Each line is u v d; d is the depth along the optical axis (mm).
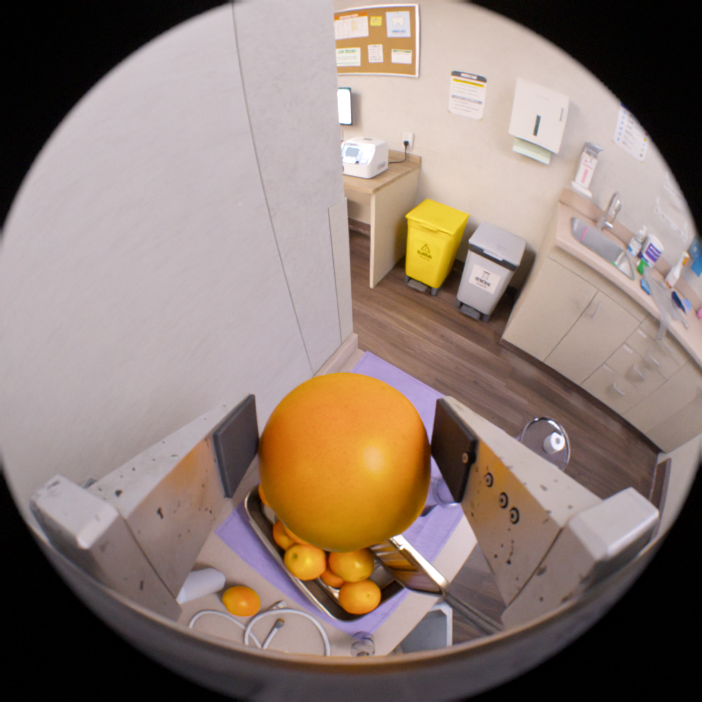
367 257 2147
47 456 132
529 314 1301
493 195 1420
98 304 155
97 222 124
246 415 86
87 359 161
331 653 285
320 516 69
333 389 89
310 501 70
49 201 79
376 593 302
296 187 275
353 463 72
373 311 1834
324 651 288
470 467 67
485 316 1717
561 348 1280
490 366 1574
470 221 1669
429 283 1831
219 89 134
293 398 92
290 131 220
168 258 197
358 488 70
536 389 1468
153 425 259
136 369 214
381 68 1091
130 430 230
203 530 52
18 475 94
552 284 1088
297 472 74
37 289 99
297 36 135
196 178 177
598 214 993
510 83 785
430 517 439
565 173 993
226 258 252
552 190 1128
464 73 886
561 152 918
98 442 193
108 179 113
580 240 977
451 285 1955
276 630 308
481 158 1281
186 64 95
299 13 111
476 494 61
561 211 1052
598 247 1019
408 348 1668
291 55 151
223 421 72
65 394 147
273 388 453
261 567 391
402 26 756
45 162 59
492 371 1555
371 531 69
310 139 246
